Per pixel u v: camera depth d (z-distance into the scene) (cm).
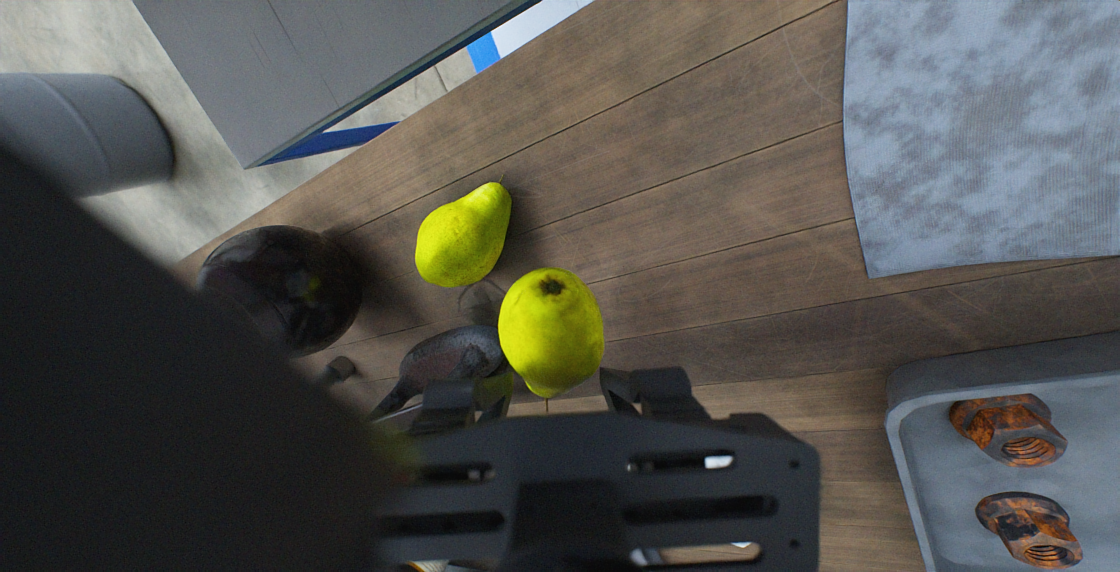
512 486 10.9
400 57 34.9
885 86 20.0
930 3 18.1
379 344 44.9
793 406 30.8
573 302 18.7
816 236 24.5
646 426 10.9
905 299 24.5
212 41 40.8
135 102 161.6
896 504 31.9
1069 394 23.6
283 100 41.4
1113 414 23.4
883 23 19.0
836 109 21.2
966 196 21.0
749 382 31.1
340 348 48.0
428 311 39.6
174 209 197.3
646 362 33.5
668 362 32.8
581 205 28.7
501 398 20.2
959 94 19.3
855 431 30.0
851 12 19.1
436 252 26.4
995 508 27.9
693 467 11.3
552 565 7.5
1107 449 24.4
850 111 20.9
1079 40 17.2
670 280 29.2
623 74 23.8
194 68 43.3
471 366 35.0
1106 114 18.0
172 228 206.0
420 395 47.0
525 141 27.8
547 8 79.7
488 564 63.3
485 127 28.3
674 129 24.3
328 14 35.2
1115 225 19.6
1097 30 16.9
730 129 23.3
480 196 27.5
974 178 20.6
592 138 26.2
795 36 20.4
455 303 37.8
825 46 20.2
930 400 22.0
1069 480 26.1
